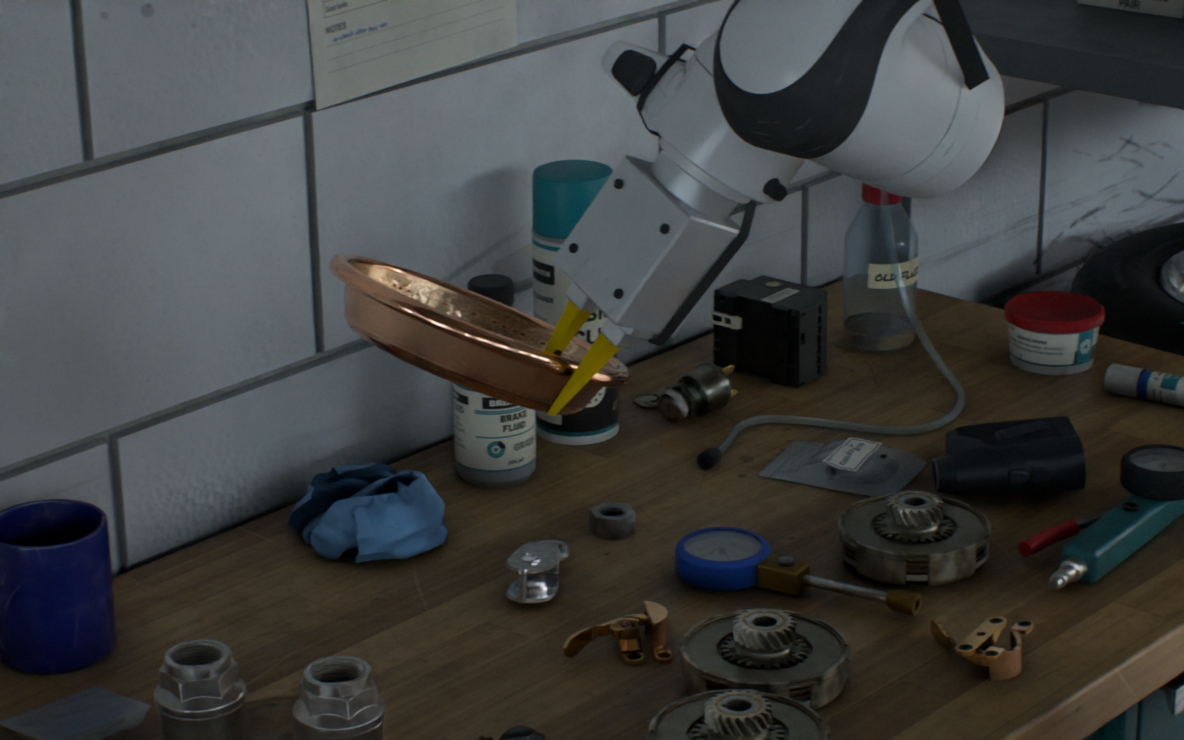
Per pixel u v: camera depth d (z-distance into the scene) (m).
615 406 2.147
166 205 1.893
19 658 1.772
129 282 1.884
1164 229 2.743
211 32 1.886
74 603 1.759
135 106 1.851
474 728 1.698
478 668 1.775
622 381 1.625
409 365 2.119
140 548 1.951
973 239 2.692
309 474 2.064
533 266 2.109
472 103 2.102
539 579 1.861
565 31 2.174
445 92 2.076
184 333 1.934
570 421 2.129
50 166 1.809
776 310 2.230
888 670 1.765
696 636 1.753
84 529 1.811
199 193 1.913
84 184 1.834
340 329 2.052
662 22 2.256
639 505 2.022
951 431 2.053
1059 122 2.762
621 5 2.207
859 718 1.704
